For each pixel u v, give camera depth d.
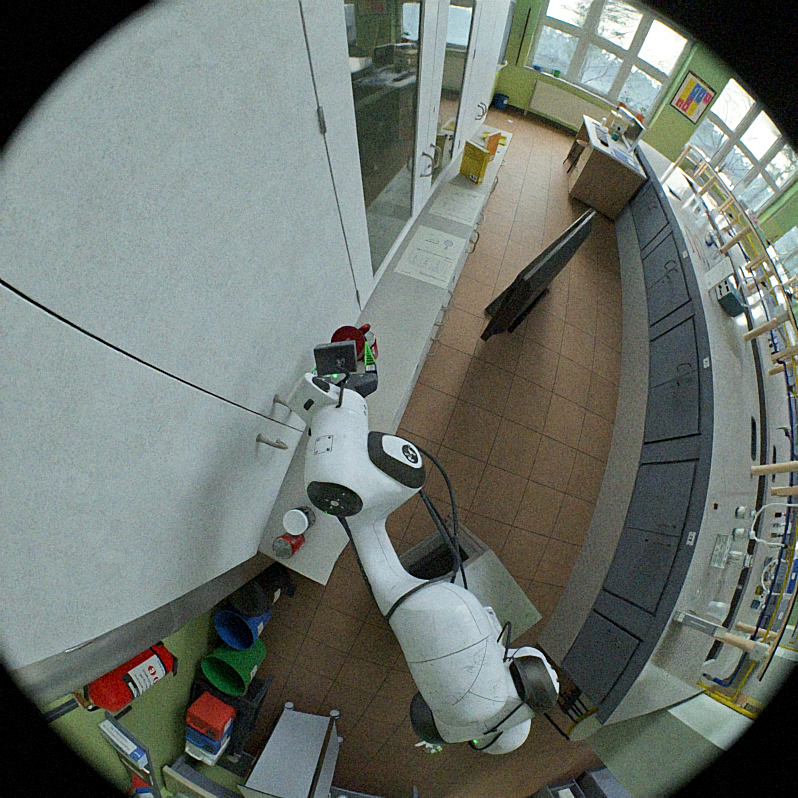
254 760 0.539
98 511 0.182
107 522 0.196
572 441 1.601
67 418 0.134
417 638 0.230
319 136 0.292
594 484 1.538
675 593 0.606
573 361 1.721
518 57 1.725
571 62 1.460
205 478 0.400
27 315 0.070
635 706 0.444
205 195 0.197
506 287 1.838
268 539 0.769
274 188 0.287
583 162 1.730
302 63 0.160
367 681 1.247
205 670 0.895
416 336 0.916
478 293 1.819
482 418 1.631
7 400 0.064
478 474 1.560
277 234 0.349
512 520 1.500
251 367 0.440
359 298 0.802
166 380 0.263
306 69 0.172
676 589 0.613
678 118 1.145
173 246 0.197
